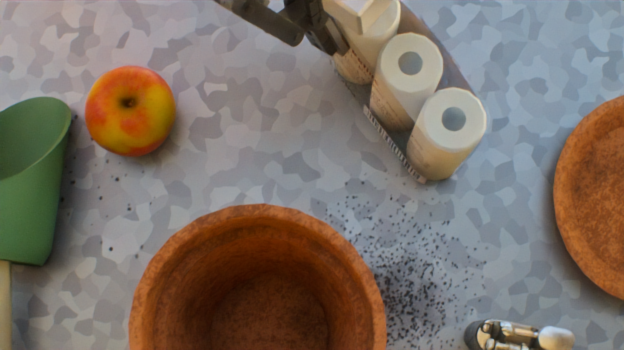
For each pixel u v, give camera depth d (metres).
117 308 0.610
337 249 0.494
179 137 0.632
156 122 0.584
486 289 0.613
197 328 0.571
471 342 0.579
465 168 0.628
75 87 0.638
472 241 0.619
